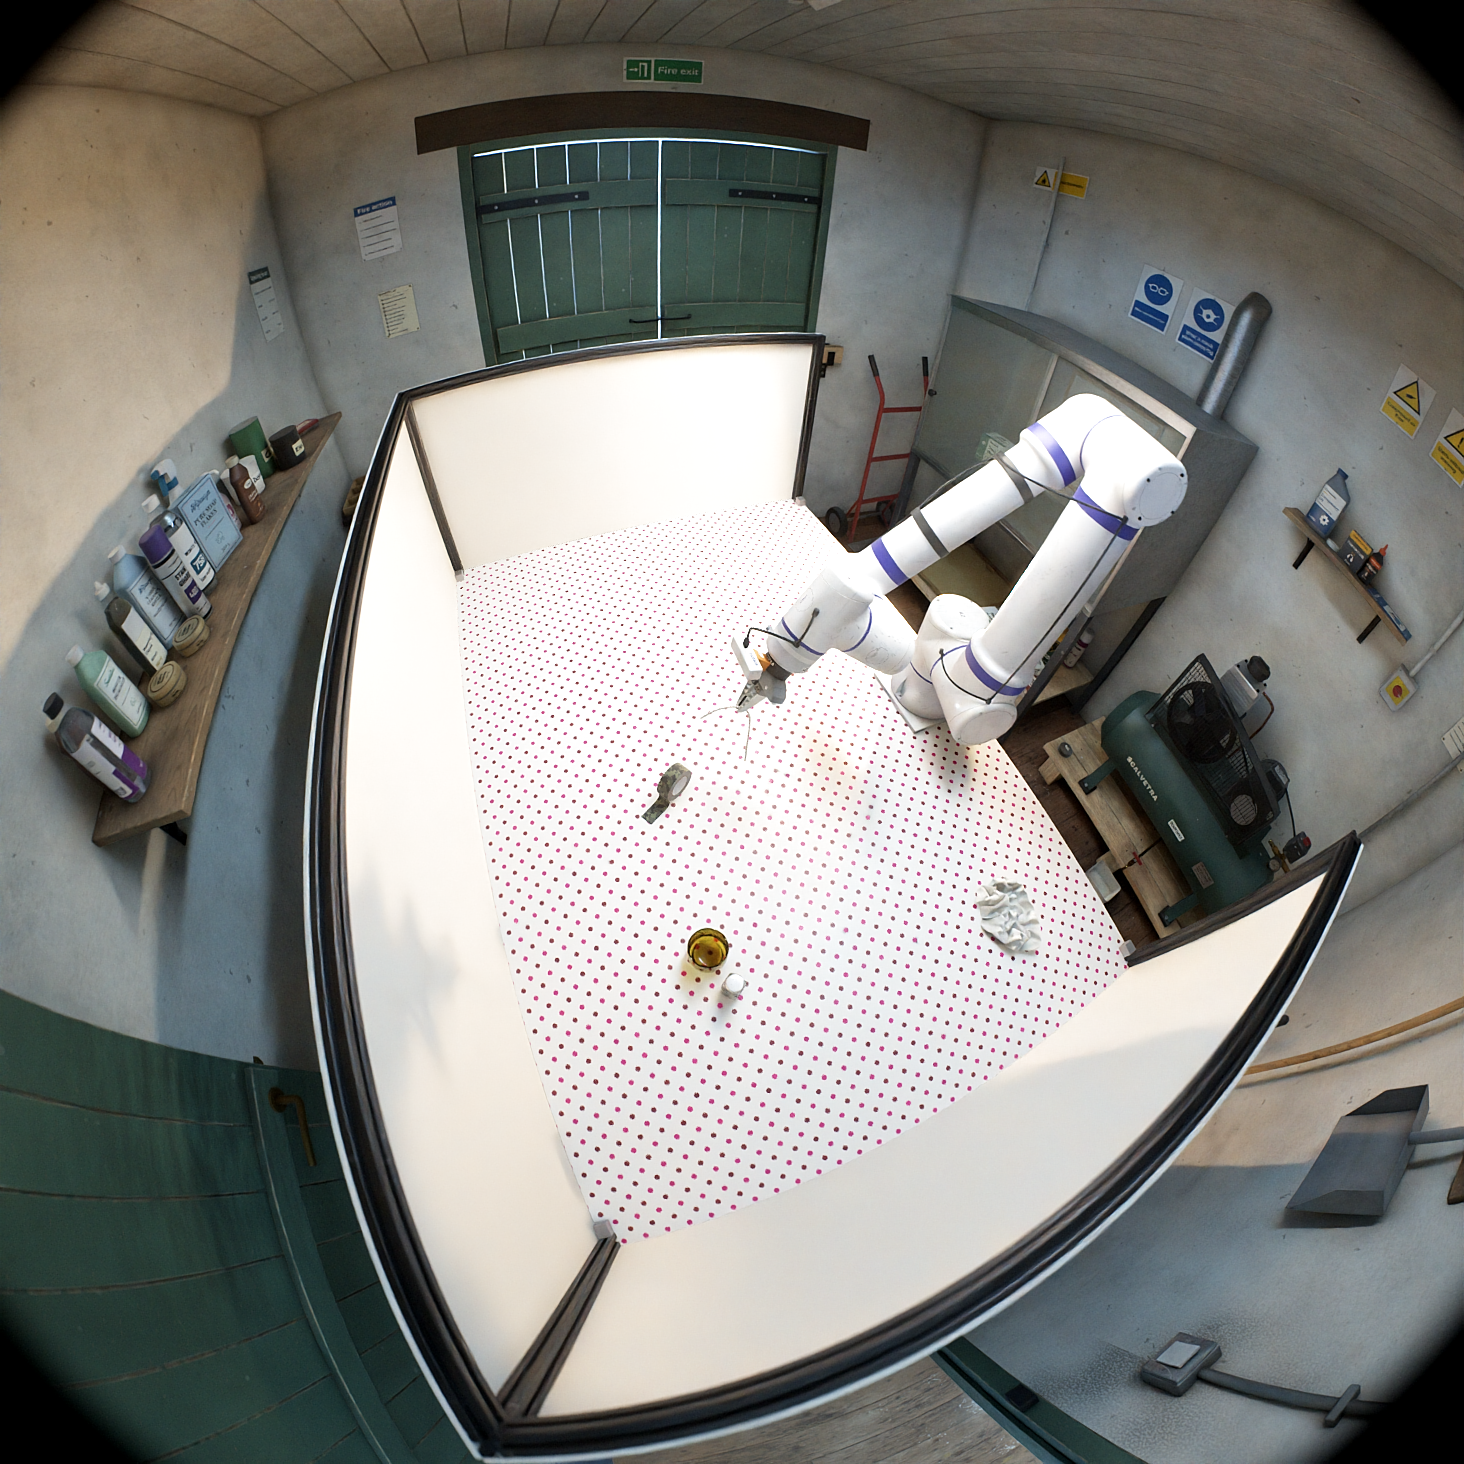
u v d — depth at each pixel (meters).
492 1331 0.245
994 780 1.254
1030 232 1.562
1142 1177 0.249
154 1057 0.334
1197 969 0.625
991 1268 0.235
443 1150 0.391
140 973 0.443
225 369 0.865
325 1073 0.287
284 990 0.829
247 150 0.573
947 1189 0.463
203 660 0.638
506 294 1.650
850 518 3.084
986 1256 0.280
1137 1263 0.468
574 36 0.760
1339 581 0.971
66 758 0.395
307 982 0.928
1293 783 1.292
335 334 1.425
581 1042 0.871
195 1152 0.312
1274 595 1.251
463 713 1.279
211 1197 0.287
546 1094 0.803
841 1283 0.338
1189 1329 0.223
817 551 1.762
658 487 1.712
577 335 1.903
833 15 0.619
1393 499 0.674
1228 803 1.364
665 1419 0.151
